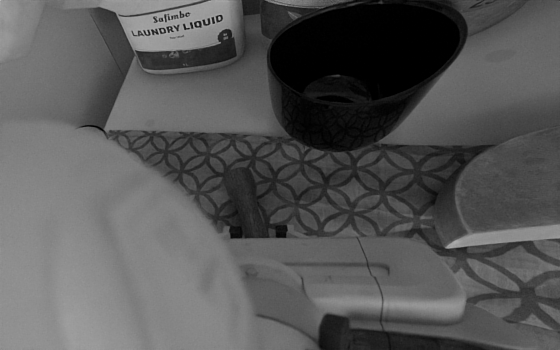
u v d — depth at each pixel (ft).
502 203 0.612
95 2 0.440
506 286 0.630
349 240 0.603
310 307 0.406
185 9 0.997
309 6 0.904
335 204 0.834
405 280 0.450
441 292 0.415
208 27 1.044
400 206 0.760
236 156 1.026
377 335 0.412
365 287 0.457
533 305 0.609
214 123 1.120
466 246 0.675
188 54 1.171
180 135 1.153
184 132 1.152
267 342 0.328
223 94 1.156
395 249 0.536
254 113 1.068
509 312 0.613
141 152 1.196
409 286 0.435
